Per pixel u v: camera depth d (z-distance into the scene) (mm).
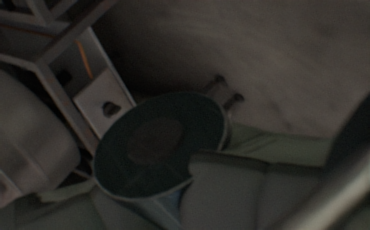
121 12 2115
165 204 59
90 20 1593
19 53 1552
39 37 1823
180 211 59
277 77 1875
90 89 1640
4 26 1872
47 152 1638
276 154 59
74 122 1623
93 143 1685
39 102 1628
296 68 1790
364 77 1648
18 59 1536
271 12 1675
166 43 2094
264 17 1707
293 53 1748
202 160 58
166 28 2027
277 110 2004
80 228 60
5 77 1631
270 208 53
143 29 2113
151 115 66
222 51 1941
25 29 1804
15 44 1976
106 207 61
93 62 1729
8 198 1565
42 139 1623
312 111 1898
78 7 2264
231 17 1790
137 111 68
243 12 1743
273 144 60
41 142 1621
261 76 1918
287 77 1846
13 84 1622
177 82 2243
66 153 1694
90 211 61
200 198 57
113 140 66
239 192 55
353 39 1567
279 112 2006
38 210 62
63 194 65
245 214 55
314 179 52
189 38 1993
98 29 2297
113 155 64
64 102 1584
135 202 59
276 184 54
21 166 1583
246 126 64
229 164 57
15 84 1623
